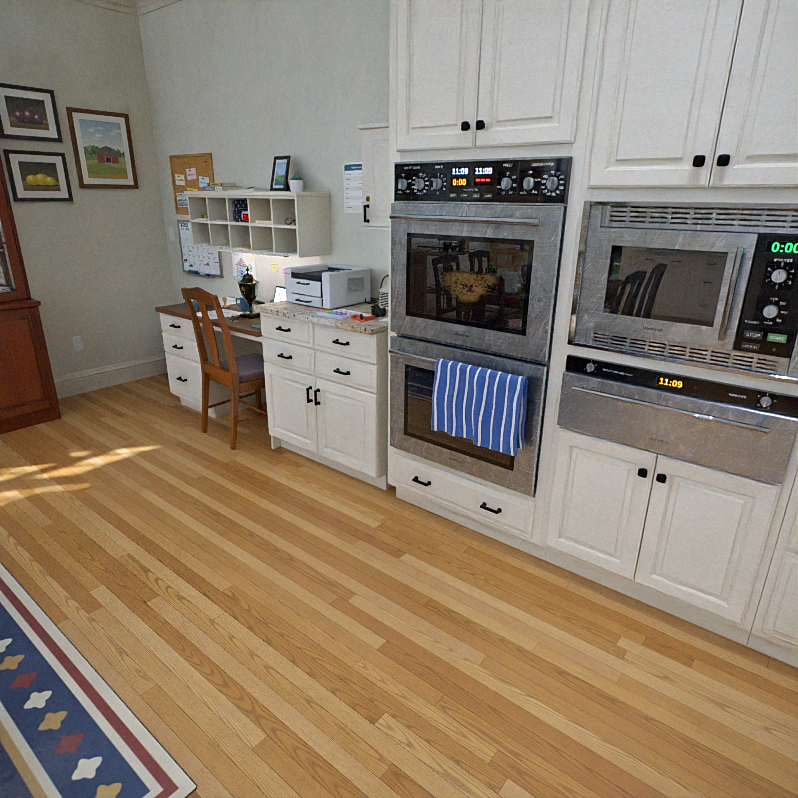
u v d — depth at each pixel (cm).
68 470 319.9
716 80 154.4
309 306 314.1
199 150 411.4
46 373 377.6
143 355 478.6
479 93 198.7
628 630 205.9
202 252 441.0
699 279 169.8
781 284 155.9
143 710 171.9
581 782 152.1
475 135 204.5
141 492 297.3
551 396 214.1
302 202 326.2
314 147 338.9
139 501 288.5
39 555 244.7
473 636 202.3
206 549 250.1
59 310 419.3
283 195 326.4
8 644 195.7
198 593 222.5
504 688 181.0
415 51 210.4
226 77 372.4
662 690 180.9
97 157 414.9
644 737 165.0
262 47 344.6
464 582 230.6
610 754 159.9
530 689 180.7
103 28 400.4
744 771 155.5
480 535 262.7
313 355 299.5
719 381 175.6
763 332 161.6
